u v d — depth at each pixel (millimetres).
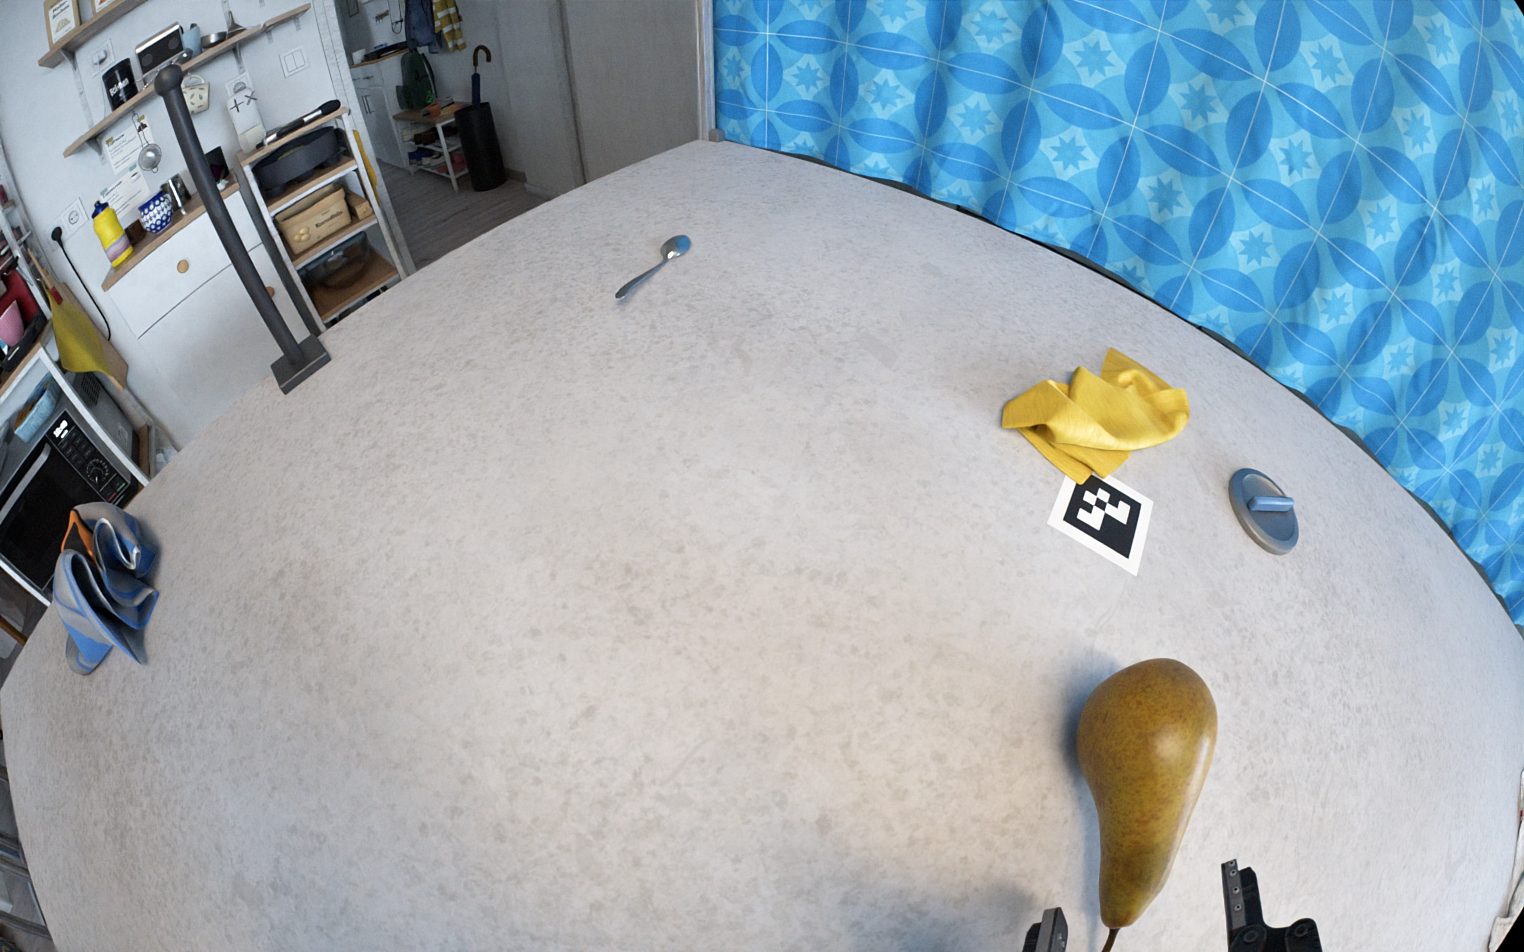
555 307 460
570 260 513
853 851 205
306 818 190
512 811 213
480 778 222
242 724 216
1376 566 268
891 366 408
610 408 379
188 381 892
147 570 271
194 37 552
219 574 280
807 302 460
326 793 202
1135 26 326
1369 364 318
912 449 356
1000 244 548
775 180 637
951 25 450
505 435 364
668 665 265
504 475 342
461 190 2590
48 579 572
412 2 1866
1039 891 182
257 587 277
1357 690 206
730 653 270
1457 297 189
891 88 552
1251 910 81
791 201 595
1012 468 345
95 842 113
